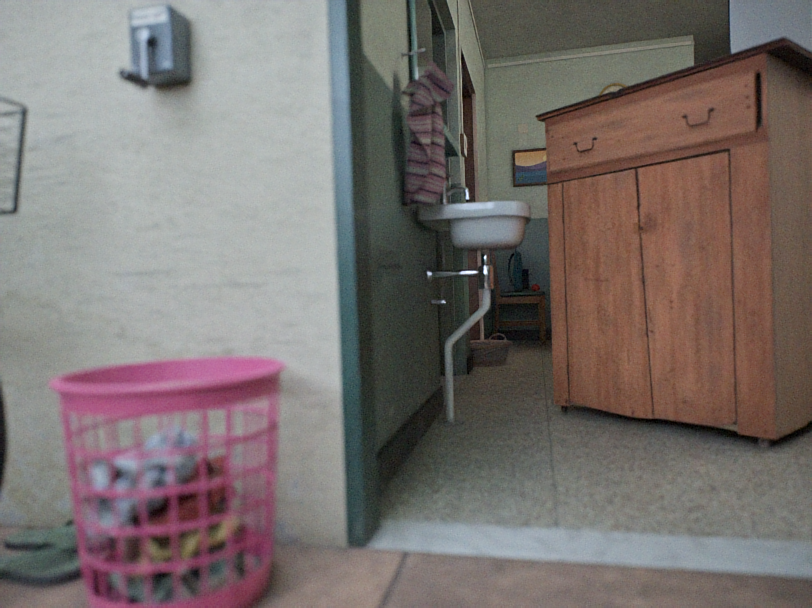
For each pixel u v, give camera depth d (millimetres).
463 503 1452
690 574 1065
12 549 1274
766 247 1787
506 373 3564
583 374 2313
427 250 2386
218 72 1272
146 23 1223
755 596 984
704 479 1565
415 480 1639
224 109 1270
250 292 1266
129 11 1233
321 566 1146
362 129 1299
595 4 4628
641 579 1053
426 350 2297
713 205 1904
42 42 1368
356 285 1220
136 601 1028
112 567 908
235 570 1047
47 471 1390
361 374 1235
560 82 5529
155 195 1312
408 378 1963
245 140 1261
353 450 1223
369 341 1301
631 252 2134
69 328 1368
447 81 1908
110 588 1077
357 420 1219
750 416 1840
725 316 1887
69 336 1369
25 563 1164
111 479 890
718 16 4916
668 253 2027
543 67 5560
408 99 2105
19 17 1380
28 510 1405
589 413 2400
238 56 1260
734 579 1042
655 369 2079
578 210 2304
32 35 1374
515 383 3192
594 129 2217
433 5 3161
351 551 1207
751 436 1970
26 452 1402
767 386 1799
